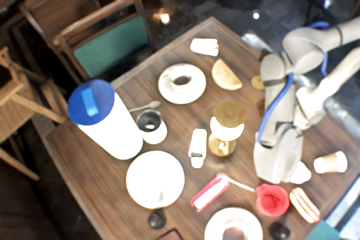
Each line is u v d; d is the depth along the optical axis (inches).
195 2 84.61
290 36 17.31
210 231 27.96
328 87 24.80
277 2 82.55
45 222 52.15
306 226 27.55
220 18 80.51
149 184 31.02
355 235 50.69
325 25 17.20
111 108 21.71
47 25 50.55
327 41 16.40
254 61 37.49
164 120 34.68
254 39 75.93
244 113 23.95
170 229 28.96
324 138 31.78
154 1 86.49
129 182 31.07
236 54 38.23
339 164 27.94
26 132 69.16
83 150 33.84
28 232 42.86
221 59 38.03
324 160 28.69
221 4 83.36
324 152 31.01
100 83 22.88
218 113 24.12
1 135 47.16
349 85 67.12
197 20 80.78
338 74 22.87
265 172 20.12
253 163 31.36
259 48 74.37
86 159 33.28
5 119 48.67
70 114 21.84
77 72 76.14
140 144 32.09
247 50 38.42
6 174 50.30
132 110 35.42
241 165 31.40
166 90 35.93
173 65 38.22
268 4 82.27
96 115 21.56
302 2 82.20
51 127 69.07
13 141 60.06
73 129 35.26
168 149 33.00
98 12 37.99
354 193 54.88
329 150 31.05
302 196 28.11
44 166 64.42
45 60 79.85
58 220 58.28
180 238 28.44
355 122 62.37
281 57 18.42
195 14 82.04
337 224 52.47
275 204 28.42
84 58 41.42
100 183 31.82
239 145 32.46
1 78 79.12
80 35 60.48
